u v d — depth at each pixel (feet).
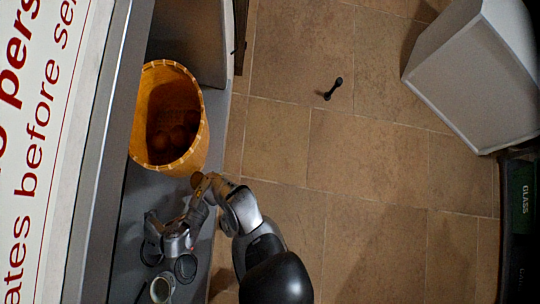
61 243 0.506
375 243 5.723
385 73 6.360
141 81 2.810
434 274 5.610
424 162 6.020
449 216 5.820
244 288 1.585
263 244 2.124
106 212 0.600
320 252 5.686
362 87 6.293
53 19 0.404
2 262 0.339
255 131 6.098
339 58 6.406
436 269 5.627
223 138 3.633
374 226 5.782
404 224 5.791
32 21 0.360
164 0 2.255
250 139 6.067
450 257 5.668
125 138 0.665
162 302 3.009
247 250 2.141
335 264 5.650
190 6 2.274
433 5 6.706
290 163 5.989
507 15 3.904
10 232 0.354
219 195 2.453
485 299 5.493
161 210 3.472
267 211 5.814
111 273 3.361
